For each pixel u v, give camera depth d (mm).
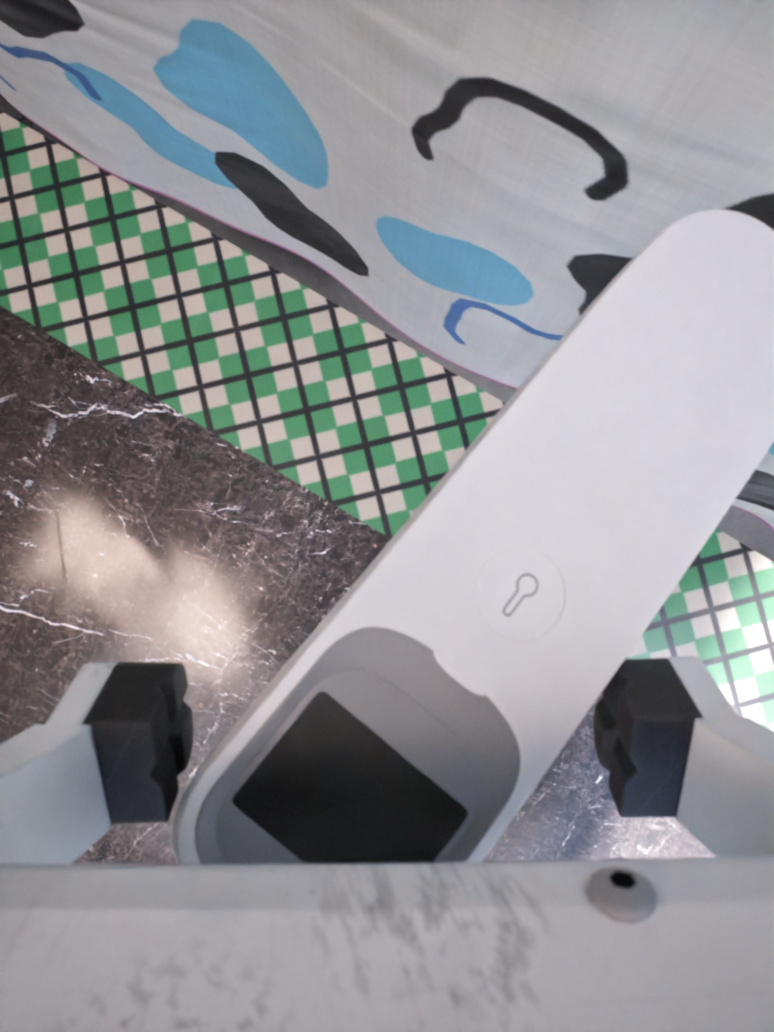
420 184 279
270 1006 56
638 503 114
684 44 159
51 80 374
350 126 276
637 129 191
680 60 163
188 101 333
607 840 446
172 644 451
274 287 469
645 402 117
